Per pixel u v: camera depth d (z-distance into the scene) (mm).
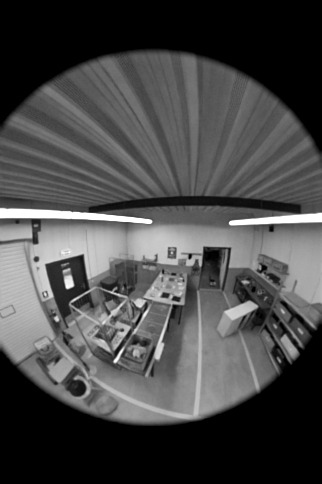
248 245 3609
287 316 919
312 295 659
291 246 1488
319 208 659
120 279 4906
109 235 4169
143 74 179
